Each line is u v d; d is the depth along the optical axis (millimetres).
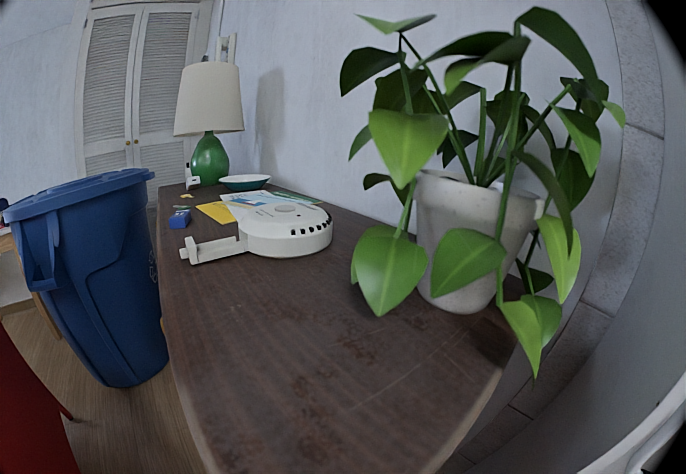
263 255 245
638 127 71
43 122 1099
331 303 182
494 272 141
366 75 157
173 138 1363
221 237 294
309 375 120
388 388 111
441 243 139
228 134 1007
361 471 69
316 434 87
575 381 147
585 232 156
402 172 110
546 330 127
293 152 585
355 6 309
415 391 108
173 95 1241
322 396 107
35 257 380
